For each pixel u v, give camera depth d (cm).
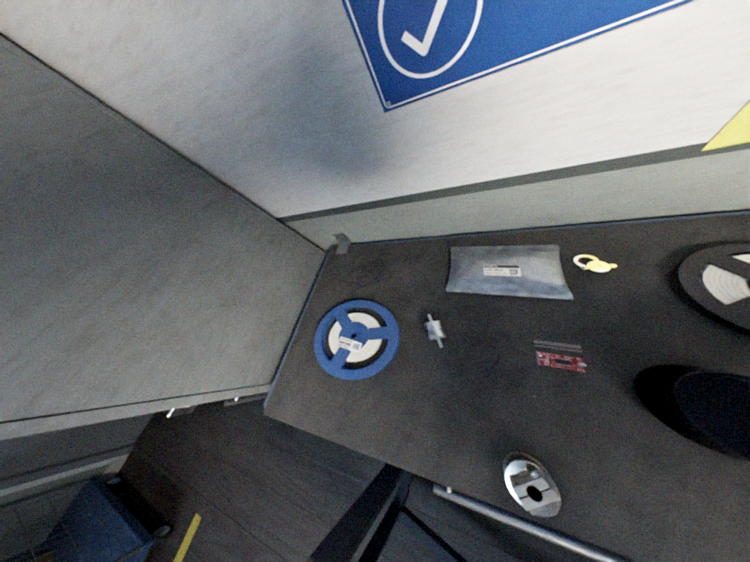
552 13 15.7
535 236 38.5
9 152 20.6
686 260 27.2
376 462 93.6
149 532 108.6
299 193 40.6
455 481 23.5
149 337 28.5
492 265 36.1
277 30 18.7
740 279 24.5
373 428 29.3
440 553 65.1
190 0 17.6
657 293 27.3
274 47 19.9
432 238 47.6
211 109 26.5
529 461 22.0
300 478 99.9
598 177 28.9
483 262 37.2
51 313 22.0
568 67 18.6
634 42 16.7
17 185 20.8
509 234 40.7
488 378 28.2
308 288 57.0
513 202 35.6
